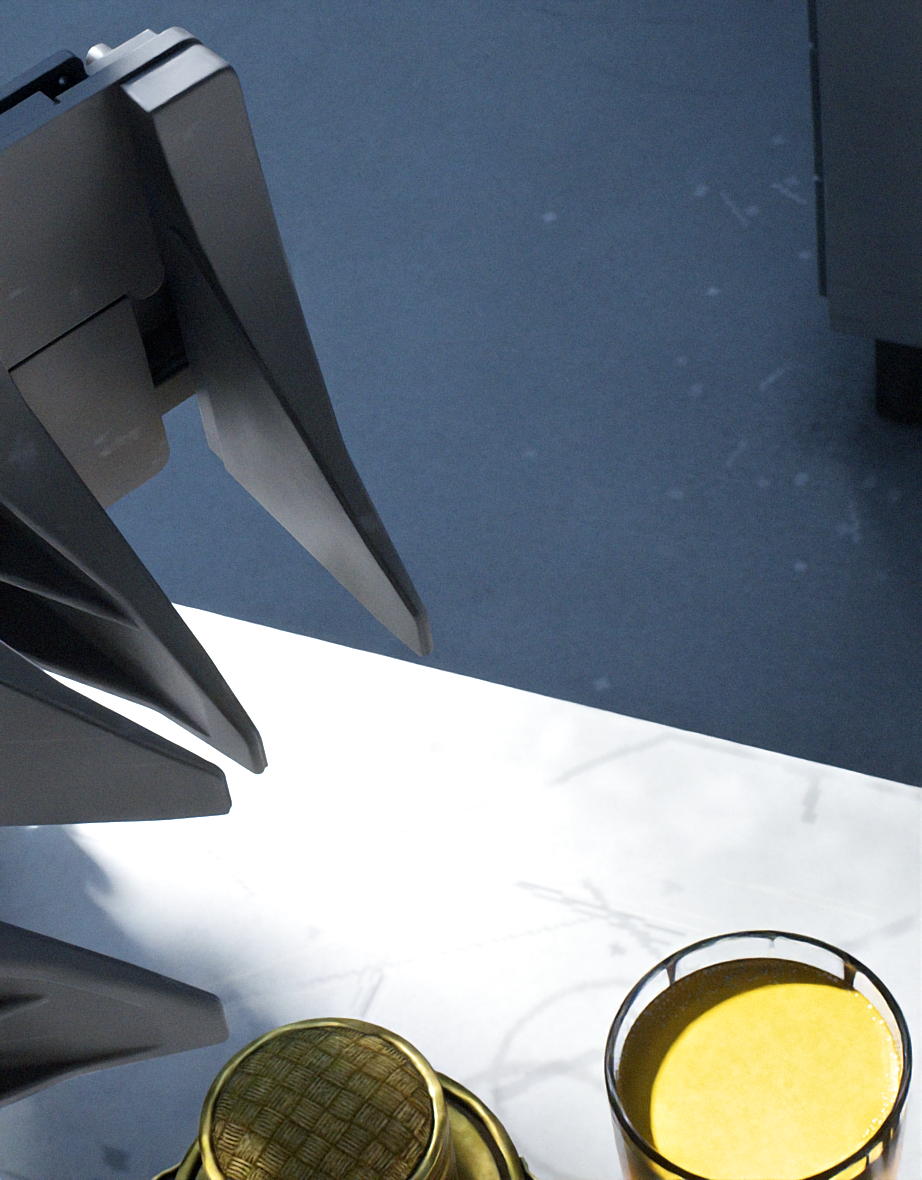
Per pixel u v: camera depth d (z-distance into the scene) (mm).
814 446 2234
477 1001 943
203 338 607
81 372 613
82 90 576
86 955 523
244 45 2708
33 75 583
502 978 947
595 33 2618
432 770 1011
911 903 932
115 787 572
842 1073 774
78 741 563
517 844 982
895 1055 774
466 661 2164
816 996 793
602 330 2366
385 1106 772
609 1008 931
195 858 1007
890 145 2019
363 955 965
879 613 2111
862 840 952
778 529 2186
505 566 2219
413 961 959
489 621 2186
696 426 2274
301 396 587
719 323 2343
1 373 569
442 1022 941
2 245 582
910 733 2033
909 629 2095
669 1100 781
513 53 2623
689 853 964
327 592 2239
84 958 522
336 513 590
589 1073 916
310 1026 802
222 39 2721
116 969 524
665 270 2397
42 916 1003
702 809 975
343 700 1040
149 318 646
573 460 2277
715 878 955
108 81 577
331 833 1002
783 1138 765
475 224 2481
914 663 2074
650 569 2186
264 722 1041
